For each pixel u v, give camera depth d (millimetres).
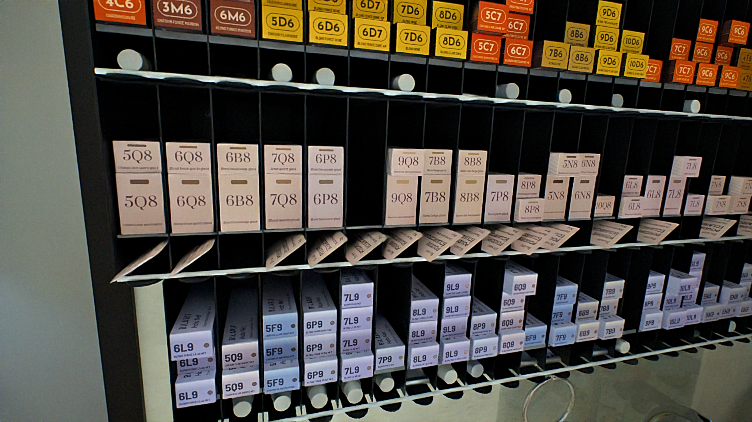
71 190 1271
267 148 393
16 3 1135
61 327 1345
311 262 409
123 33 337
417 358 488
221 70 476
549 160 498
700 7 522
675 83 530
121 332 534
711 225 616
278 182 403
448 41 413
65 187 1264
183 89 384
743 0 549
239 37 361
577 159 492
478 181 471
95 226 498
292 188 408
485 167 470
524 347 553
